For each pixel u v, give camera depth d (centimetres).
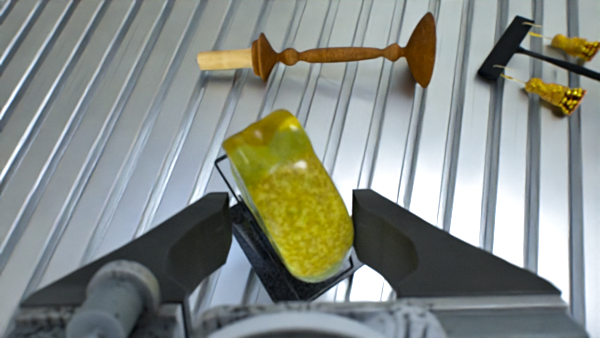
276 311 7.4
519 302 9.4
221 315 7.3
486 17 35.1
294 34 36.5
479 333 8.6
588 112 31.1
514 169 29.4
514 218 28.0
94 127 31.9
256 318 6.8
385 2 36.1
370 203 15.3
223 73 33.6
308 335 6.2
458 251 11.6
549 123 30.8
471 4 36.3
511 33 33.3
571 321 9.0
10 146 31.5
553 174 29.2
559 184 28.9
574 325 8.8
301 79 33.1
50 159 31.0
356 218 15.8
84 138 31.5
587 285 26.1
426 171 29.6
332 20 37.0
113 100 32.9
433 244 12.0
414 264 11.8
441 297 9.6
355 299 26.2
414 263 11.8
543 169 29.4
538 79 30.8
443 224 29.2
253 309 7.5
